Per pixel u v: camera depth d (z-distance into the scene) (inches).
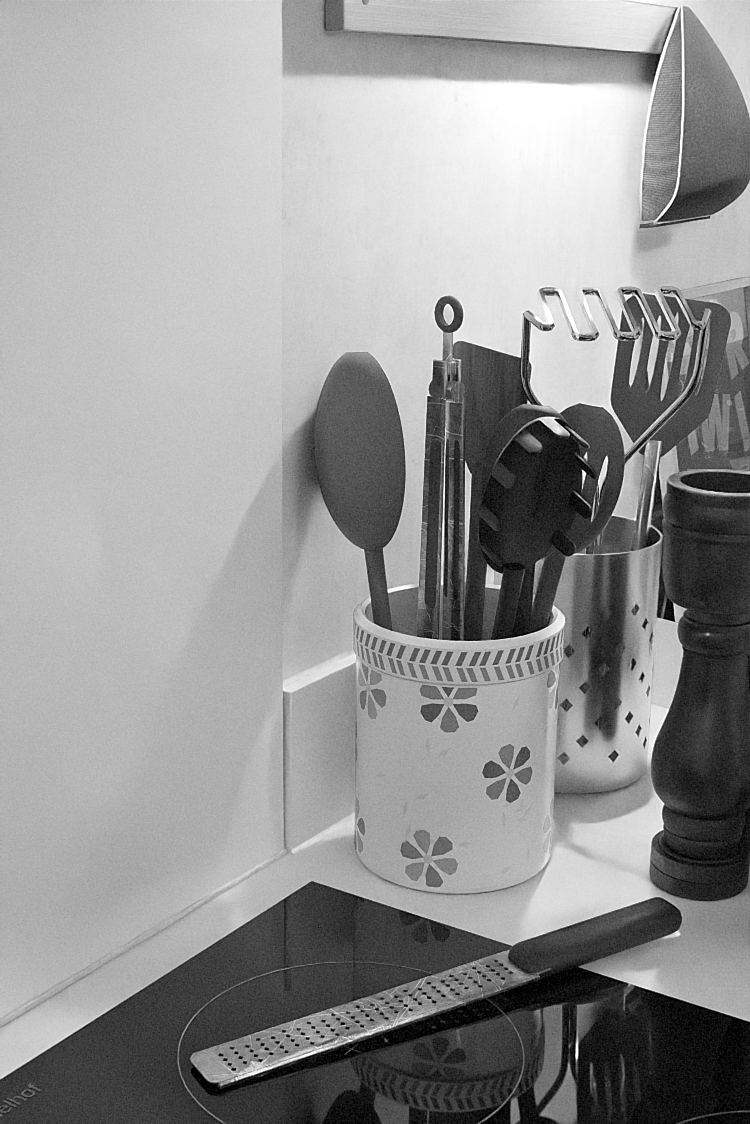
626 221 54.26
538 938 36.54
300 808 42.57
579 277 52.04
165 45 33.90
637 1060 33.18
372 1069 32.78
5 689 33.05
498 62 45.76
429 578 40.97
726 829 39.99
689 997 35.91
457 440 40.31
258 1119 31.09
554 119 49.01
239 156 36.51
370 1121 31.08
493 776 39.63
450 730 39.19
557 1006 35.16
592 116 51.03
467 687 38.89
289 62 37.92
